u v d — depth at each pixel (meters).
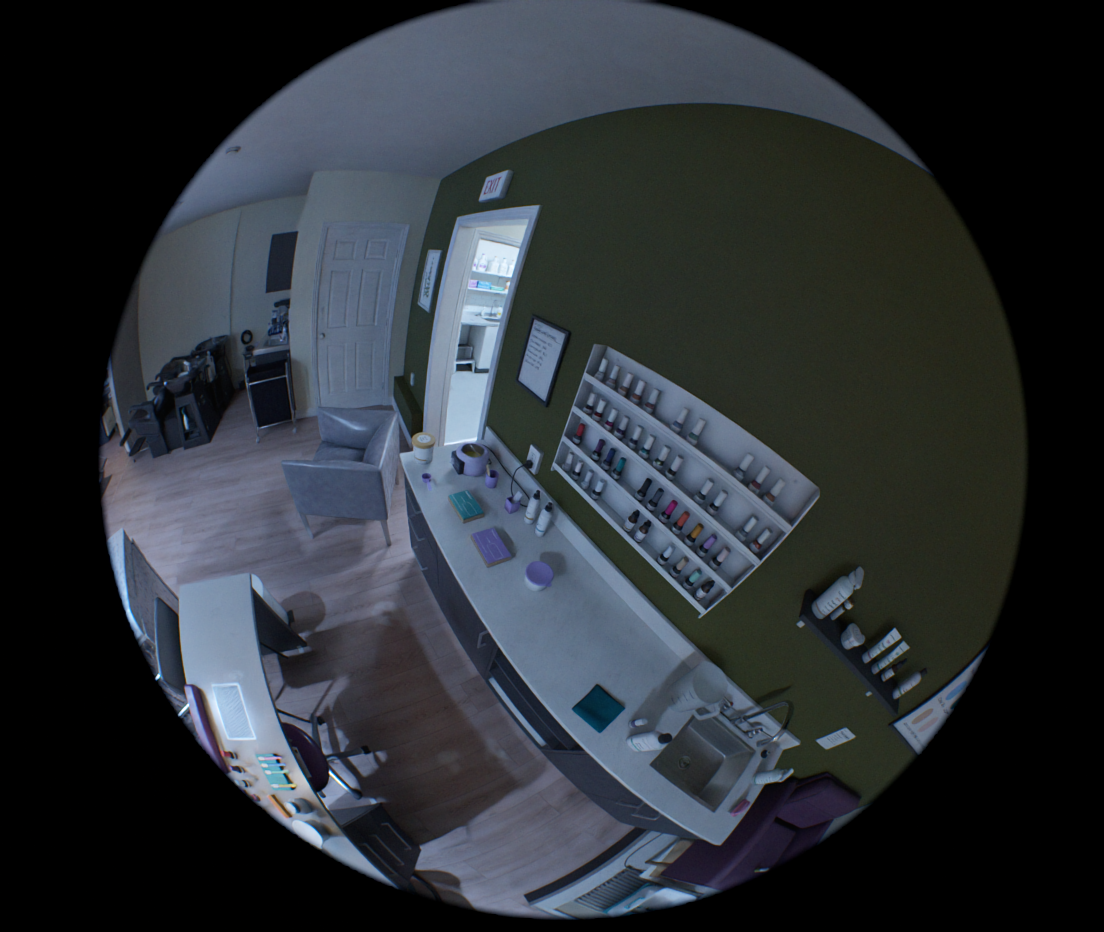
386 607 1.455
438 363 2.300
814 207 0.342
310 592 1.267
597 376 0.942
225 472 1.468
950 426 0.217
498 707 1.193
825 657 0.479
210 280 1.166
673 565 0.883
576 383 1.085
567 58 0.270
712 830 0.239
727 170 0.464
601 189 0.790
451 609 1.266
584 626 0.923
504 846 0.421
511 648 0.786
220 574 0.894
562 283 1.039
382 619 1.380
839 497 0.488
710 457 0.735
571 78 0.397
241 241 1.261
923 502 0.295
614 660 0.832
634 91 0.419
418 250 2.349
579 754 0.645
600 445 0.995
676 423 0.767
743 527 0.666
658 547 0.919
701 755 0.614
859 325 0.378
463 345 4.596
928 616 0.221
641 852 0.365
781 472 0.598
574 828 0.592
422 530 1.323
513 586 0.983
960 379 0.168
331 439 1.762
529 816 0.638
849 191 0.235
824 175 0.264
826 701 0.432
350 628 1.234
